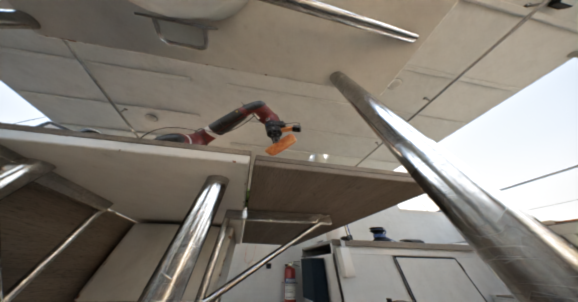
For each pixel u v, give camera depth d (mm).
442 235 2357
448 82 1557
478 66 1432
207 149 201
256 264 276
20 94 1735
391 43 298
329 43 299
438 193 95
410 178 239
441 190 94
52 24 282
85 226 278
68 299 317
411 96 1688
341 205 323
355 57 318
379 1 252
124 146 181
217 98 1742
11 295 204
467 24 1191
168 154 183
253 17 270
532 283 59
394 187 249
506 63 1409
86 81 1603
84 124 2093
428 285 1146
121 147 179
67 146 170
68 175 225
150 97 1744
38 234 249
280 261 1736
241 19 272
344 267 1103
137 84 1622
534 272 60
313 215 368
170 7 185
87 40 301
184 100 1769
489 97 1684
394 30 256
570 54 1332
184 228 158
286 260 1753
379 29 247
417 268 1226
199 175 220
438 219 2587
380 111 171
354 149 2443
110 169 210
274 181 242
